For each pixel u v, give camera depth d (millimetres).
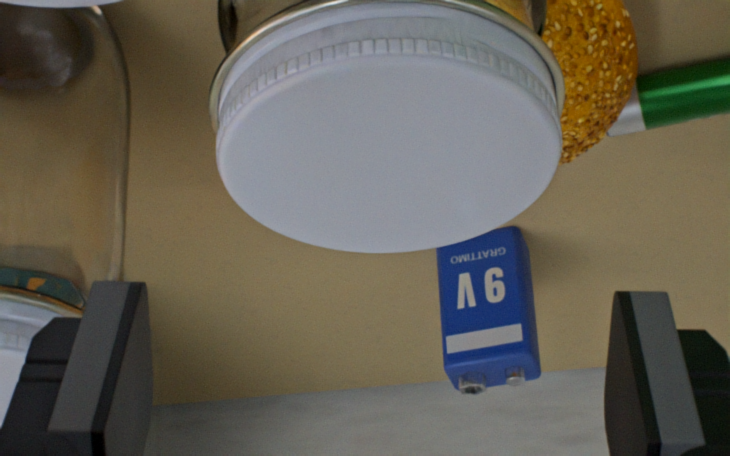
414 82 283
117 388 211
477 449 600
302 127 293
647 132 485
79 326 221
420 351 590
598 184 506
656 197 513
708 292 562
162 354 585
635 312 225
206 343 580
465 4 286
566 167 498
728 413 212
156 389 607
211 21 438
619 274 550
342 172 305
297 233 321
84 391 208
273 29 289
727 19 444
